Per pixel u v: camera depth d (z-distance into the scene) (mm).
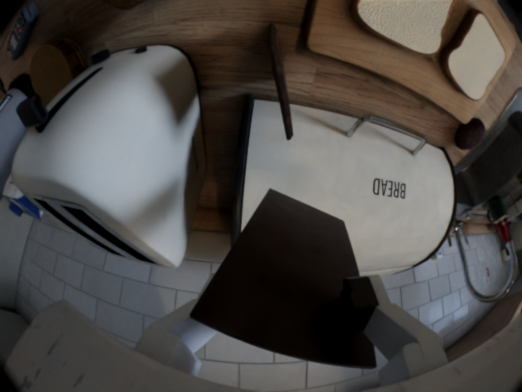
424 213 216
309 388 278
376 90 191
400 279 441
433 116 202
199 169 268
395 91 186
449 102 155
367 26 104
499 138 300
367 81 183
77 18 65
